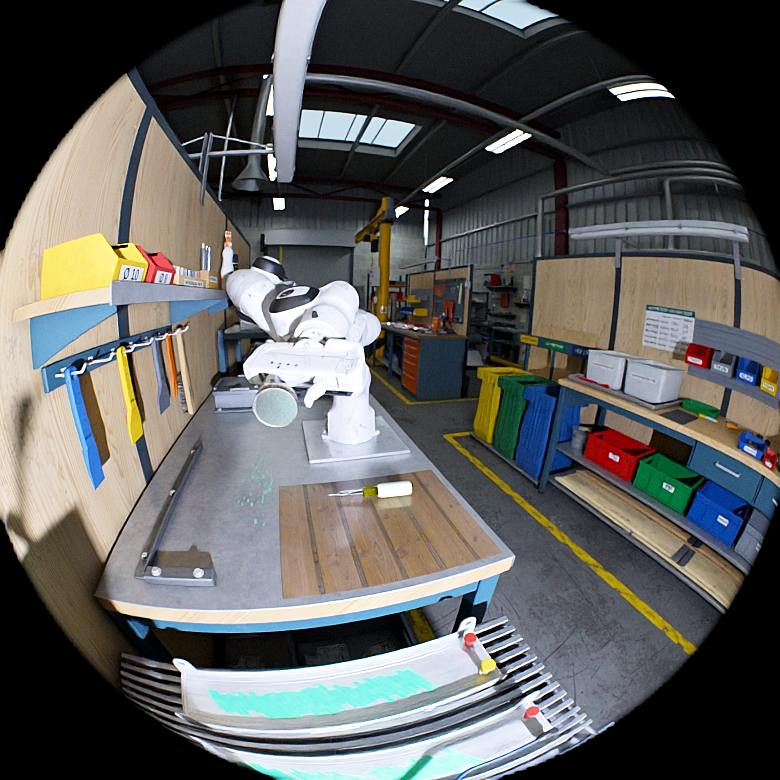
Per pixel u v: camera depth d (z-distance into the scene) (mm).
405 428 3423
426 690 334
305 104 4849
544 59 2700
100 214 402
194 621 360
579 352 2342
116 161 392
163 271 443
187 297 535
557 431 2067
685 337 1527
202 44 2046
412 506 676
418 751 221
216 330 1588
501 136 4246
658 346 1752
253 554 498
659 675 522
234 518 588
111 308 297
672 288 1580
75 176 265
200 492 657
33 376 265
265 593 418
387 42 2957
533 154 5798
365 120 5657
